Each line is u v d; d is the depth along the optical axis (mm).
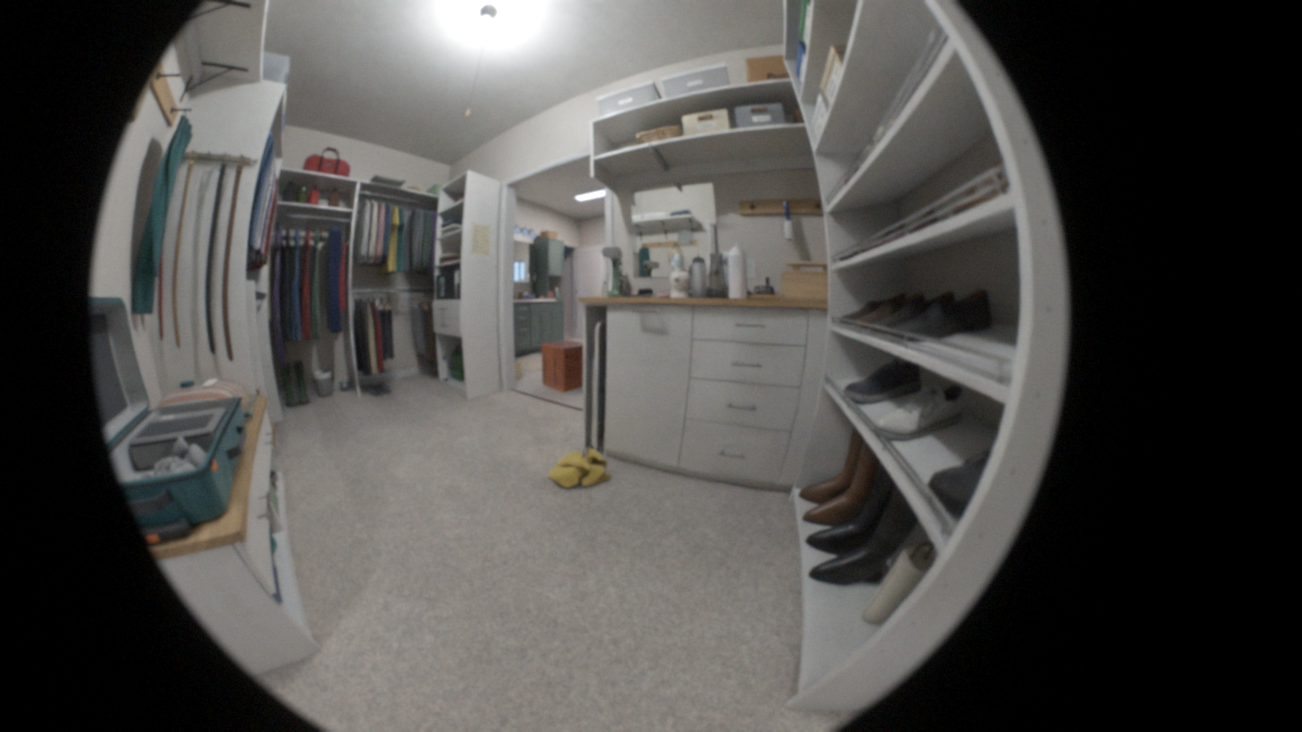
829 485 674
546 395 2472
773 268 1277
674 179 1555
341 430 1358
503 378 2552
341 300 1891
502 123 2278
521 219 4605
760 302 957
